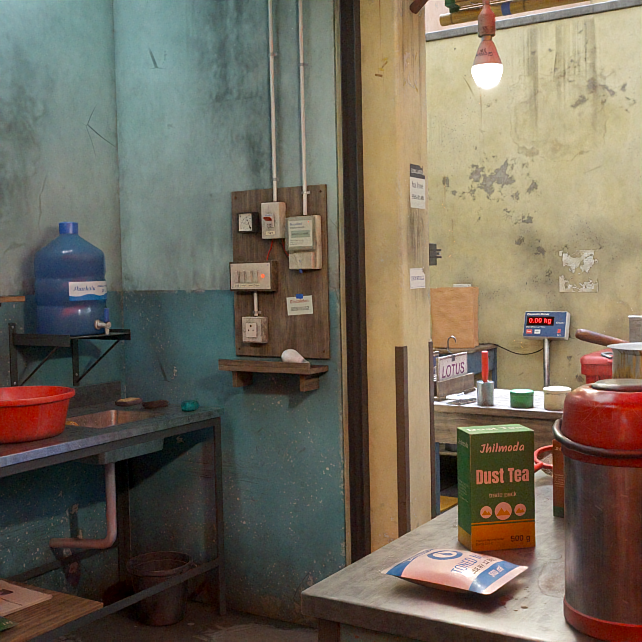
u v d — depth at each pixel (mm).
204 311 3588
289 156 3336
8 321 3331
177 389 3685
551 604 1232
